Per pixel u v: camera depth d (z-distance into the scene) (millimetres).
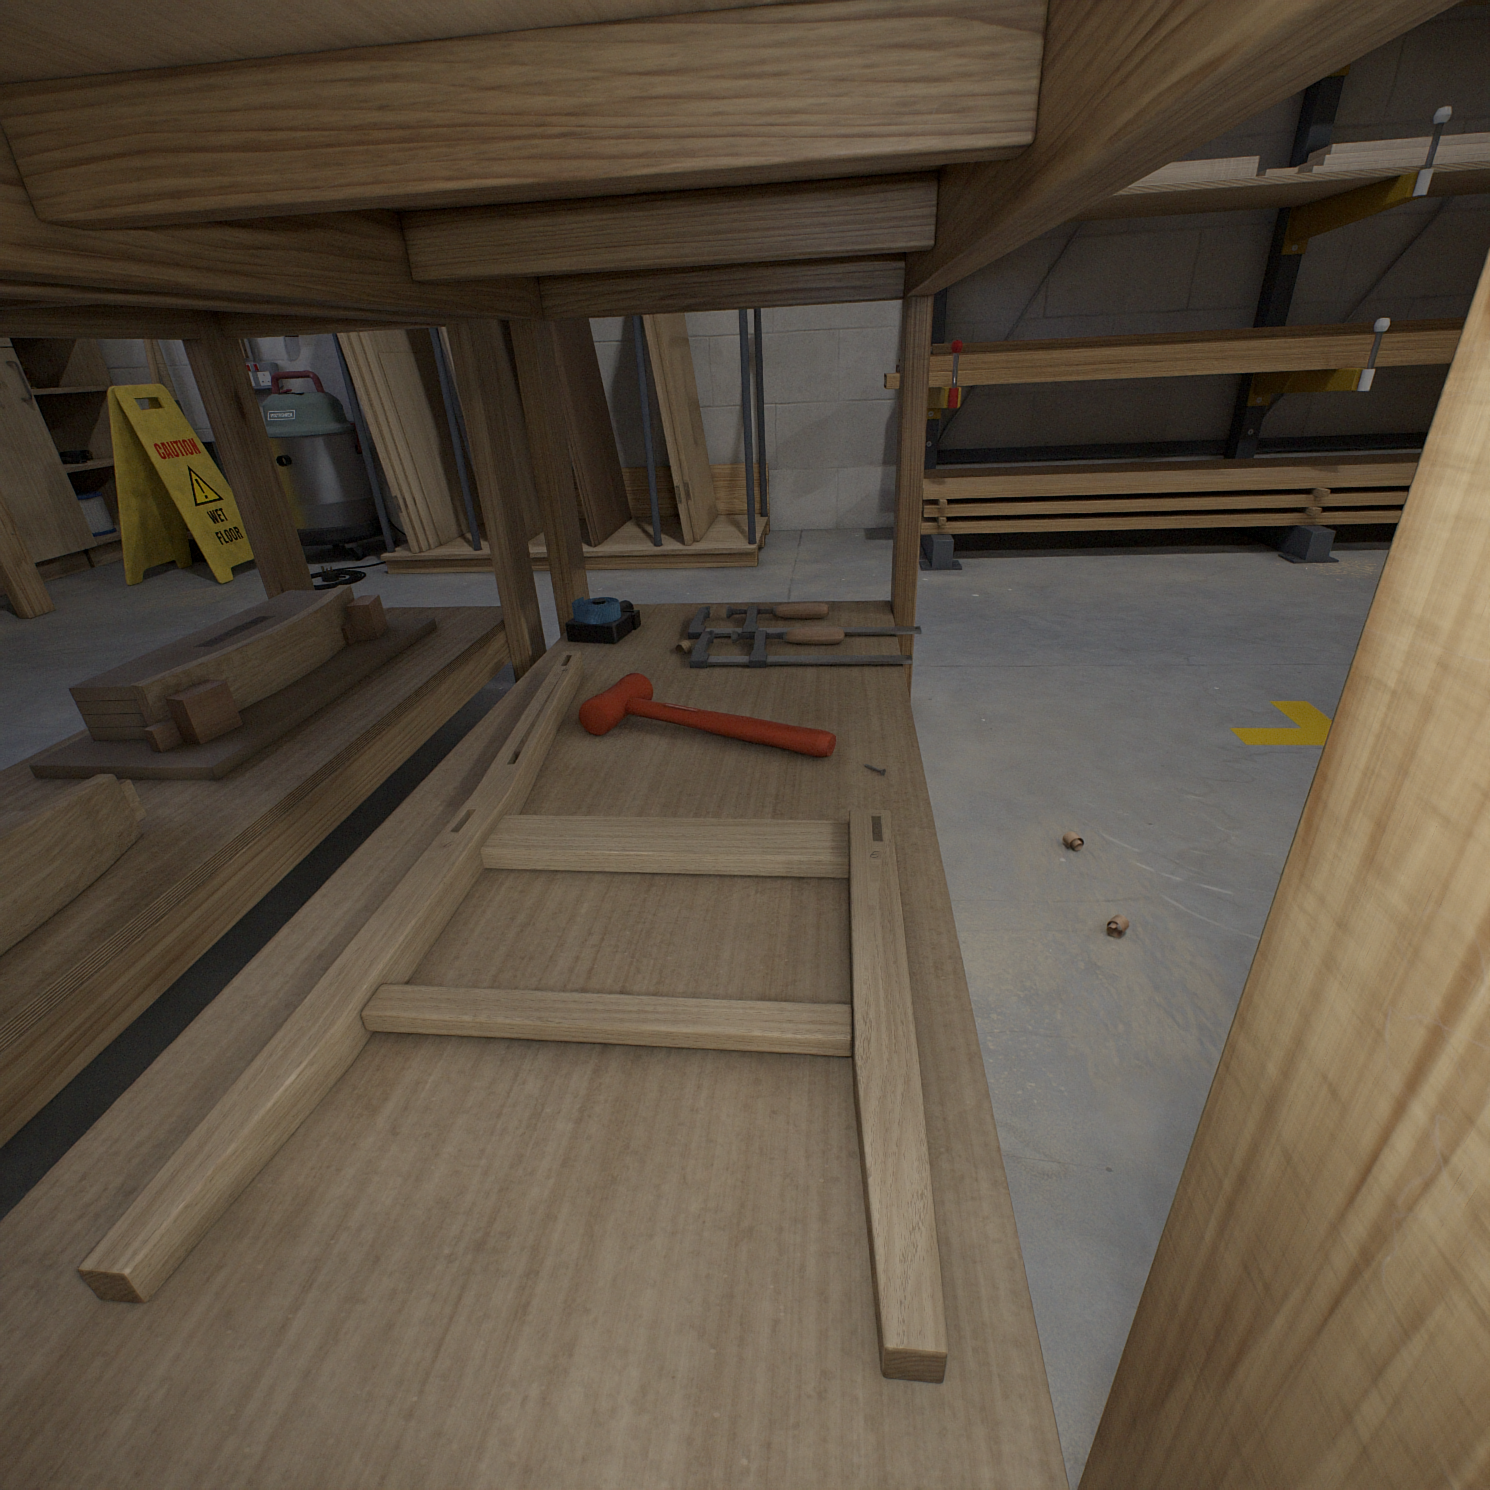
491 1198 435
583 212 802
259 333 1286
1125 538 2599
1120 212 2221
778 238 794
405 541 3123
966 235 595
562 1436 337
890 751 890
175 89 414
